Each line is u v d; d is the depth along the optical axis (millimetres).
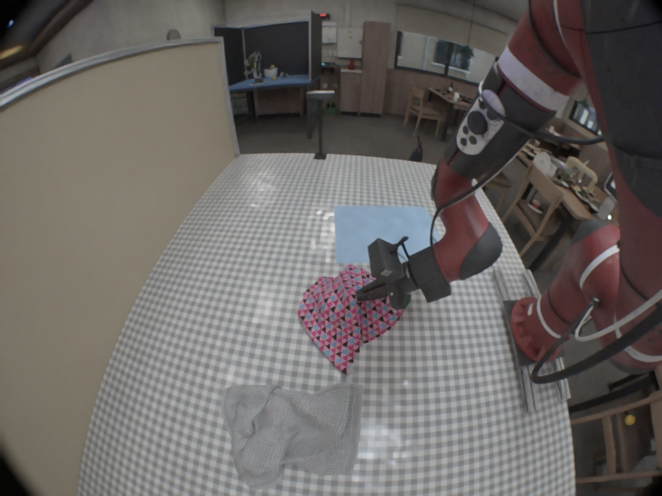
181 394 389
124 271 495
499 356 476
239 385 429
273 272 648
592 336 98
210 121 846
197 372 434
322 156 1117
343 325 507
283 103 3689
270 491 272
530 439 309
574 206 1041
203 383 418
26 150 145
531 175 1275
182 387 401
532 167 1261
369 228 781
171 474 249
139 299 543
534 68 123
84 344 319
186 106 659
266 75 2952
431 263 403
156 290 573
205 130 828
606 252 206
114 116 363
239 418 353
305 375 461
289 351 497
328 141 3046
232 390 406
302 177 994
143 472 228
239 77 2904
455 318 560
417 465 318
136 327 481
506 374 440
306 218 808
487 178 267
